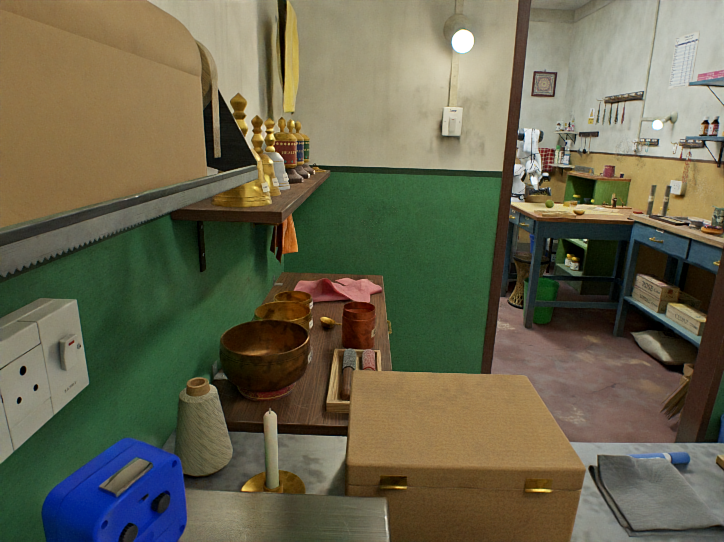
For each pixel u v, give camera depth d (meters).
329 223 1.641
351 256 1.671
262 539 0.393
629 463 0.624
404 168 1.586
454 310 1.719
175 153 0.371
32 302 0.394
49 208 0.221
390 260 1.672
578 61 4.740
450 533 0.484
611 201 3.604
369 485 0.470
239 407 0.814
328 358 1.007
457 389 0.609
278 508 0.428
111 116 0.275
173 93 0.363
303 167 1.317
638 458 0.641
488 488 0.470
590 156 4.451
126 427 0.570
